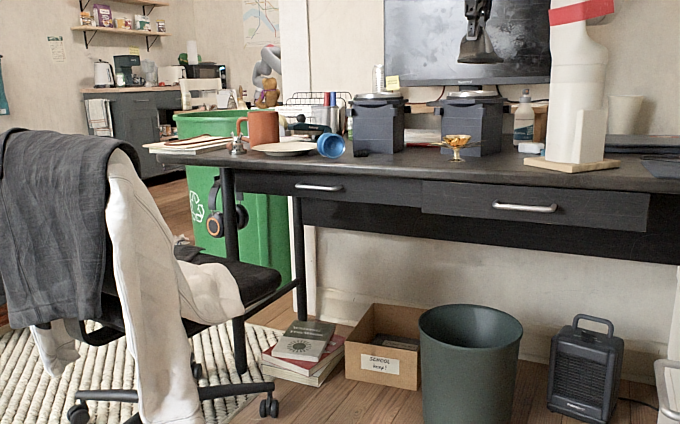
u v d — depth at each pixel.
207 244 2.320
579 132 0.948
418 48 1.552
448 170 1.033
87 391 1.452
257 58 5.630
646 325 1.606
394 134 1.250
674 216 1.421
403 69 1.588
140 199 0.997
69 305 1.041
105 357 1.869
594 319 1.449
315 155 1.261
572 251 1.558
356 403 1.551
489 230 1.653
